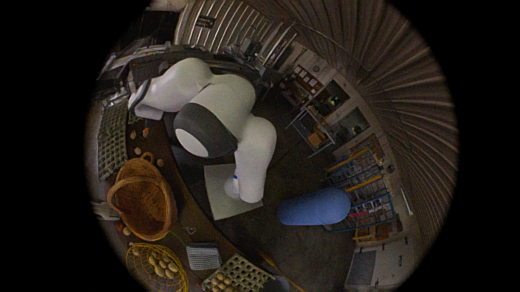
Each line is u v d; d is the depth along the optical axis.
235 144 0.160
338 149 3.884
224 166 0.719
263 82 2.496
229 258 0.355
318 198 0.995
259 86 2.381
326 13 0.460
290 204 1.323
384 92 0.953
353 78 1.957
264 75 2.024
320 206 0.913
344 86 2.818
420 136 0.471
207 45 1.577
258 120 0.210
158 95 0.119
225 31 1.481
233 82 0.159
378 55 0.492
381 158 2.735
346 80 2.672
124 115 0.232
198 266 0.211
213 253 0.303
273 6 0.808
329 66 2.786
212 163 1.317
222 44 1.830
